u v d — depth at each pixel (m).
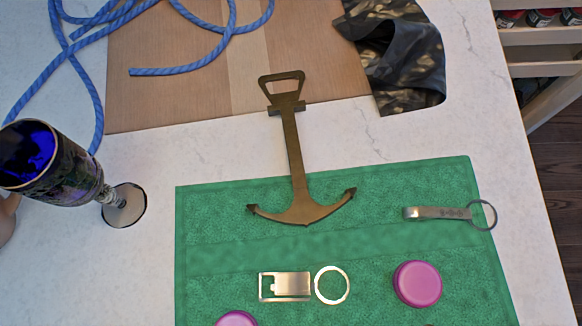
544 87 0.989
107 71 0.425
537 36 0.743
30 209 0.372
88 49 0.443
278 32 0.436
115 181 0.380
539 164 1.314
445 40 0.427
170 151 0.390
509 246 0.341
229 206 0.361
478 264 0.332
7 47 0.449
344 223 0.350
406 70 0.399
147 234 0.358
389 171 0.367
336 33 0.432
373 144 0.383
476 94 0.400
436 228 0.345
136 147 0.393
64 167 0.243
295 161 0.362
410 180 0.363
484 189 0.361
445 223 0.346
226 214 0.358
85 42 0.430
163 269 0.346
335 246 0.343
